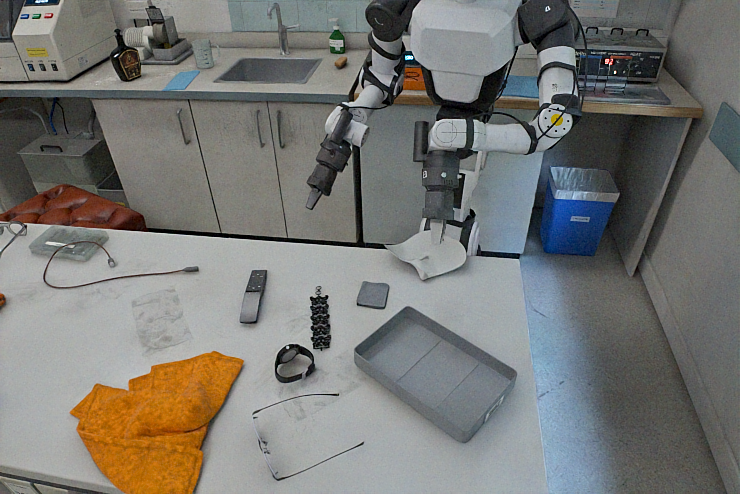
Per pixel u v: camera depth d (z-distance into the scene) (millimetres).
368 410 876
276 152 2319
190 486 760
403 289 1121
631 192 2512
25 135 2935
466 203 1630
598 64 2072
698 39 2043
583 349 2111
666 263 2232
